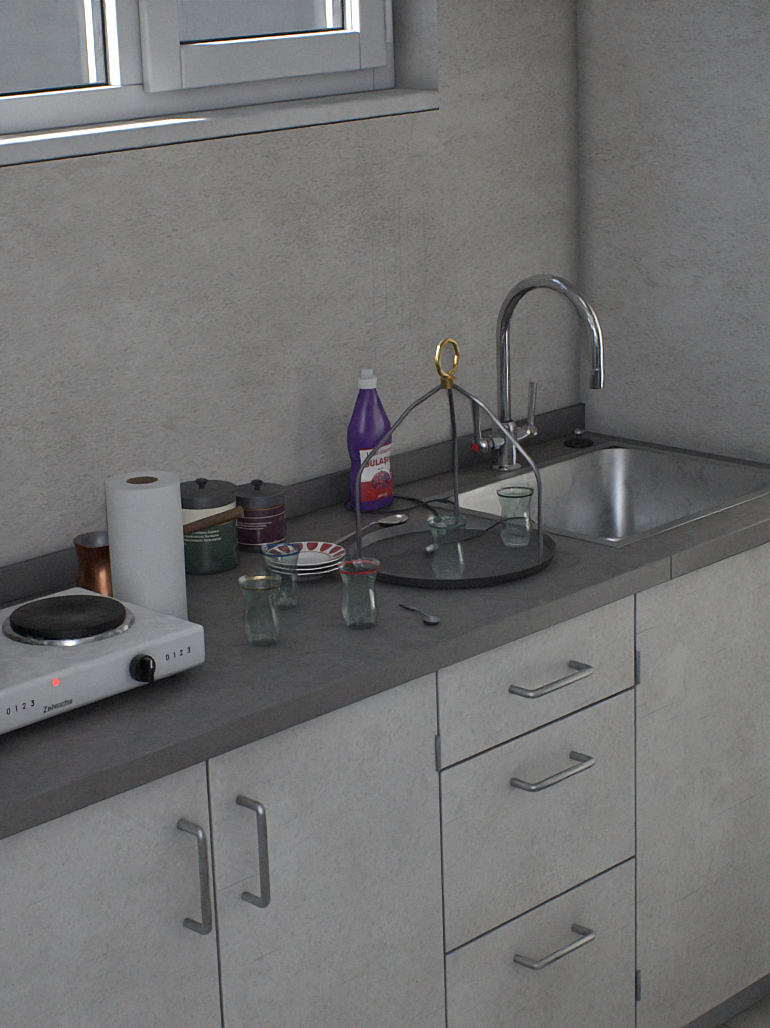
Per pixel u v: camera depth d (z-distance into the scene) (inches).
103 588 118.51
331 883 109.35
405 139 136.66
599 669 122.41
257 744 103.90
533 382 144.74
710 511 132.45
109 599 109.18
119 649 103.67
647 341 148.20
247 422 131.08
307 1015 109.74
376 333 137.74
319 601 118.18
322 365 134.80
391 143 135.83
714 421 145.67
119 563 113.10
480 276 143.88
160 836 100.38
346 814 109.28
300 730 105.86
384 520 131.92
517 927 121.01
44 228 117.92
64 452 121.50
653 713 126.90
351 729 108.47
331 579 121.95
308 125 130.69
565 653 119.92
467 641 112.52
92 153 119.49
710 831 133.34
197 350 127.26
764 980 146.18
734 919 137.02
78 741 99.42
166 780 100.05
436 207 139.73
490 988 120.19
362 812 110.12
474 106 140.68
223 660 109.45
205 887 100.65
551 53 145.19
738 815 135.31
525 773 119.17
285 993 108.28
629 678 124.61
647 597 124.53
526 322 148.02
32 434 119.69
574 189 149.27
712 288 143.39
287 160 129.80
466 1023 119.18
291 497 134.14
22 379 118.58
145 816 99.49
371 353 137.73
